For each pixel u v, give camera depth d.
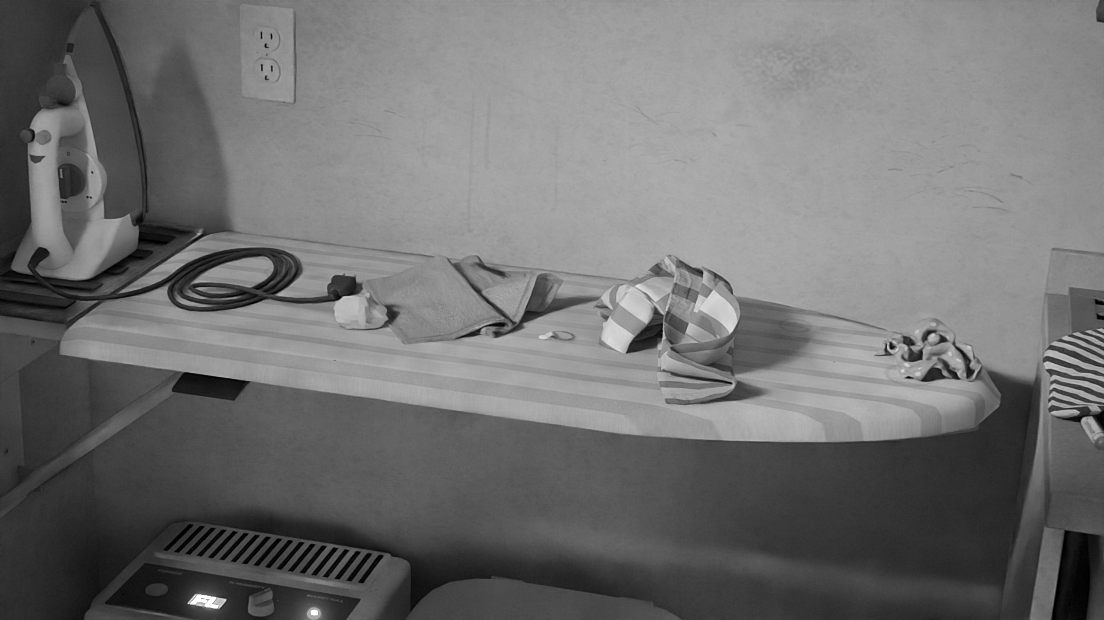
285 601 2.091
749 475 2.149
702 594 2.217
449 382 1.722
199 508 2.362
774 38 1.970
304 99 2.134
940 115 1.952
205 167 2.197
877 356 1.821
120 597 2.083
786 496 2.146
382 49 2.089
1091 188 1.937
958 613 2.139
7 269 1.974
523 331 1.845
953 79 1.936
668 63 2.009
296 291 1.929
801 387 1.734
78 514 2.358
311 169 2.162
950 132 1.956
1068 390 1.671
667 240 2.078
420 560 2.303
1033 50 1.906
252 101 2.152
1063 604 2.007
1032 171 1.947
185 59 2.156
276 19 2.105
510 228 2.122
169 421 2.330
